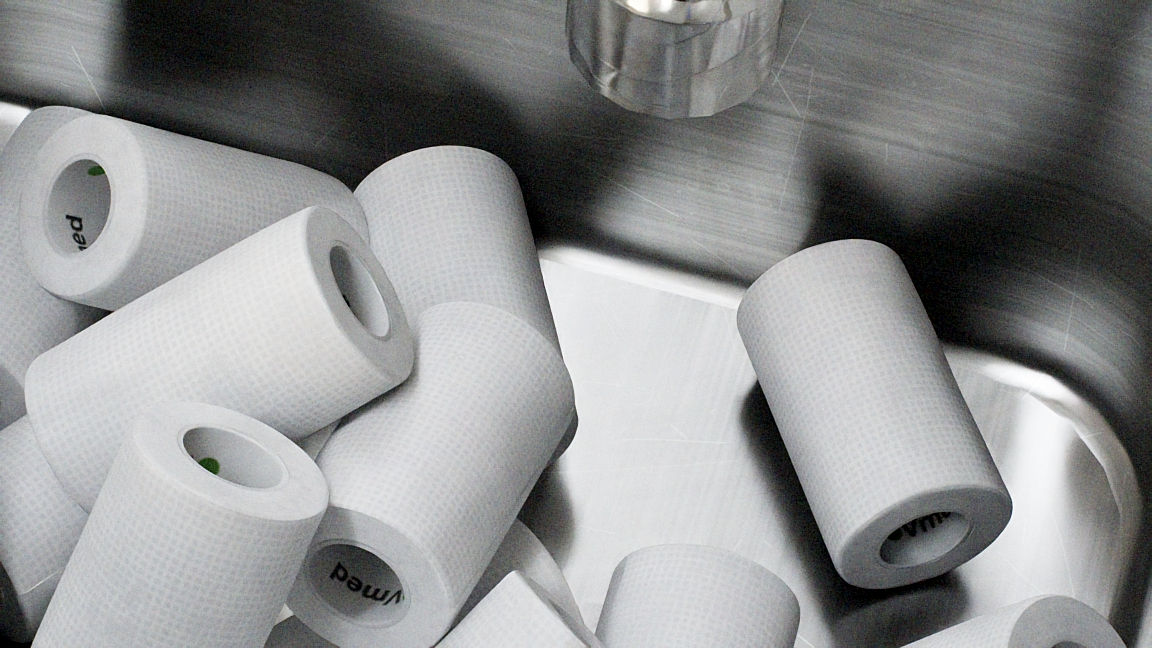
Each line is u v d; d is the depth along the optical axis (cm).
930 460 78.5
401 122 85.5
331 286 72.0
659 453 83.5
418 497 71.7
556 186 85.7
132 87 87.3
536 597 70.9
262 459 70.9
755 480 83.2
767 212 84.3
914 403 79.4
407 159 83.1
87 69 87.2
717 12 38.9
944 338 85.7
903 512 78.5
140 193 77.2
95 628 69.4
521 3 81.2
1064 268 82.7
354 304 74.6
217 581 68.6
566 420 76.8
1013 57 78.2
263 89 86.0
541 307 81.6
